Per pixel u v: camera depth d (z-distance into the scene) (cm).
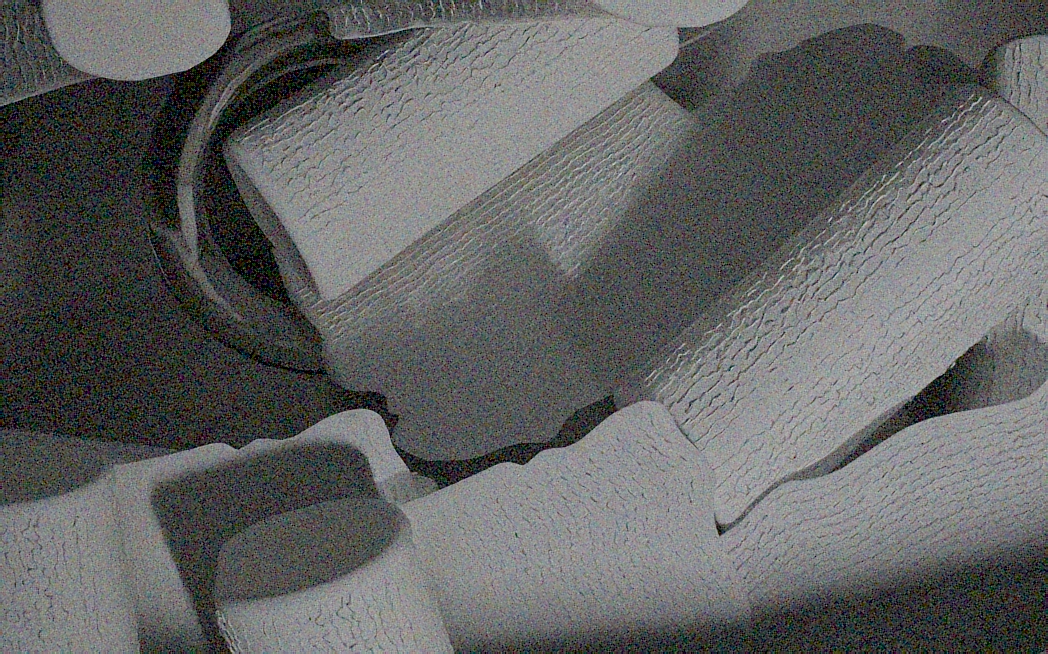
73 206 49.0
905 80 47.3
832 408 41.5
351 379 46.4
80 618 38.8
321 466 41.9
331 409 47.7
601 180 48.1
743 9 50.6
